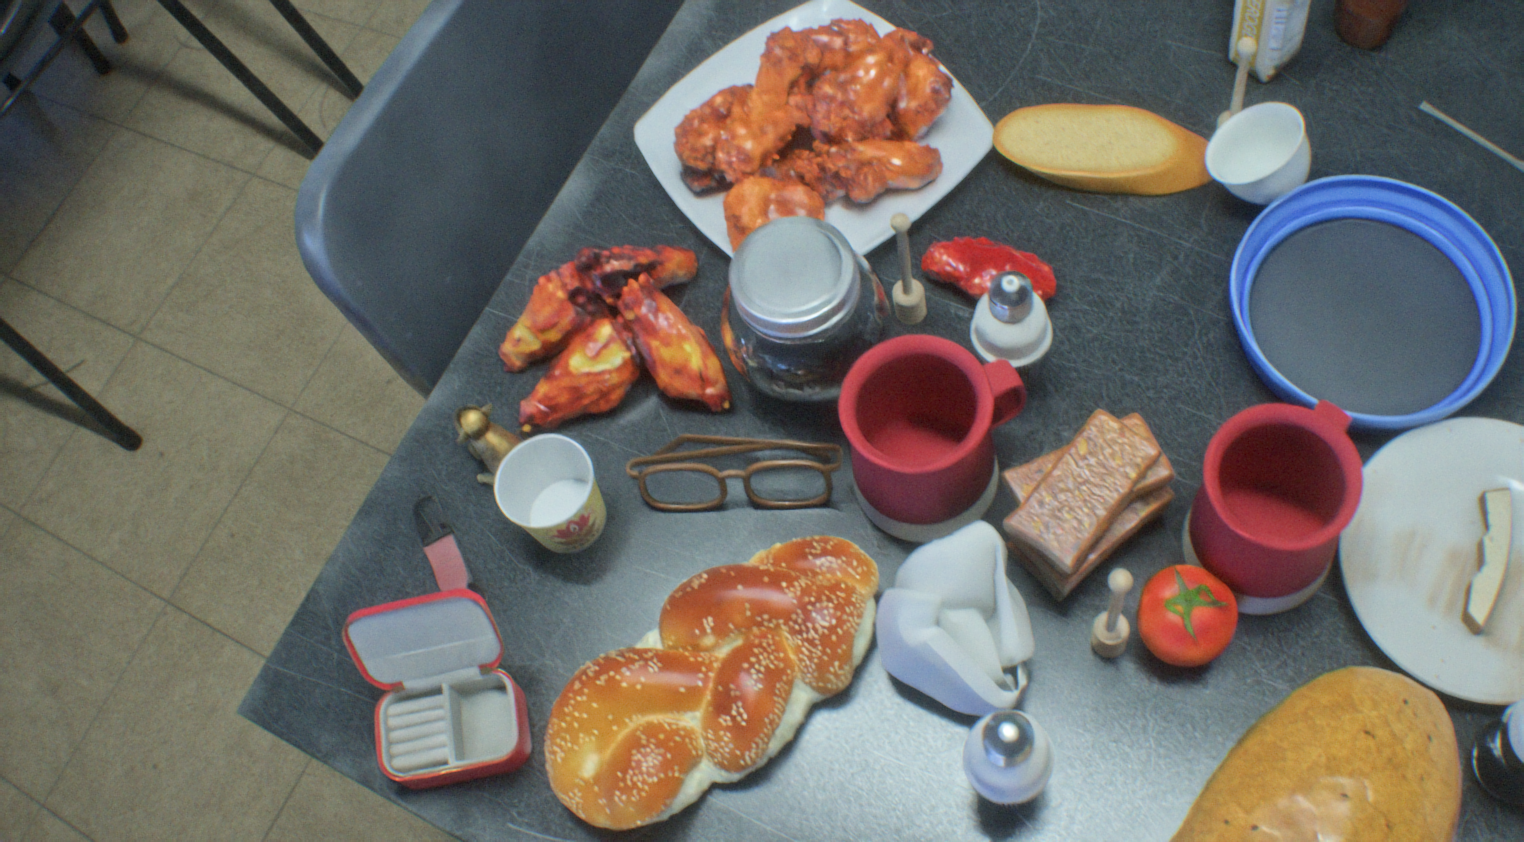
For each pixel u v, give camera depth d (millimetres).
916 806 815
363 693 903
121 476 1908
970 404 865
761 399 952
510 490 907
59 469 1931
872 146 975
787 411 945
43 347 2036
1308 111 985
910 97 992
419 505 958
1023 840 796
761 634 836
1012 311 833
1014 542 847
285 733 899
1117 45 1037
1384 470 842
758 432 941
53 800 1704
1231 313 924
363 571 943
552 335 966
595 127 1212
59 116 2255
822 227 861
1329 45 1008
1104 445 809
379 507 963
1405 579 819
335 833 1630
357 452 1861
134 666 1772
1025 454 903
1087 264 958
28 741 1747
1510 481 832
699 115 984
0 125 2273
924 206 978
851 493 911
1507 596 804
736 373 964
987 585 801
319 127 2135
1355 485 750
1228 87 1005
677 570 907
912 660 803
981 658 795
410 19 2207
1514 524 822
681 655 834
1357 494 746
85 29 2343
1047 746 740
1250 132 952
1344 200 932
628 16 1191
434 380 1084
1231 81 1007
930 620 793
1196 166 964
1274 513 852
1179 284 940
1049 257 965
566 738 827
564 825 843
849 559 844
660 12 1211
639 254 946
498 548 934
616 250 946
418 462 973
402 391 1892
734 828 827
